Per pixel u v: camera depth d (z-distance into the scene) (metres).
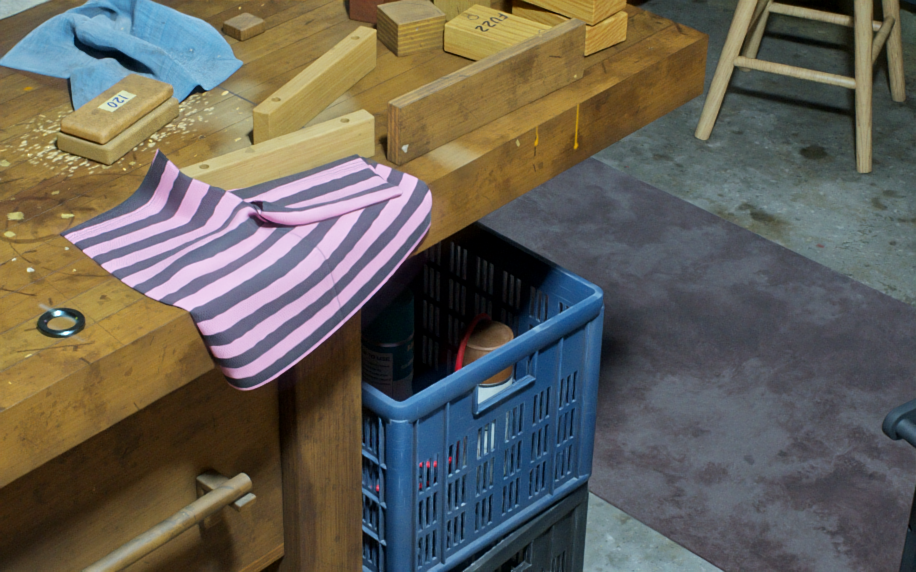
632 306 3.238
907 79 3.937
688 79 2.095
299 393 1.900
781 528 2.778
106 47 1.984
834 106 3.836
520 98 1.940
